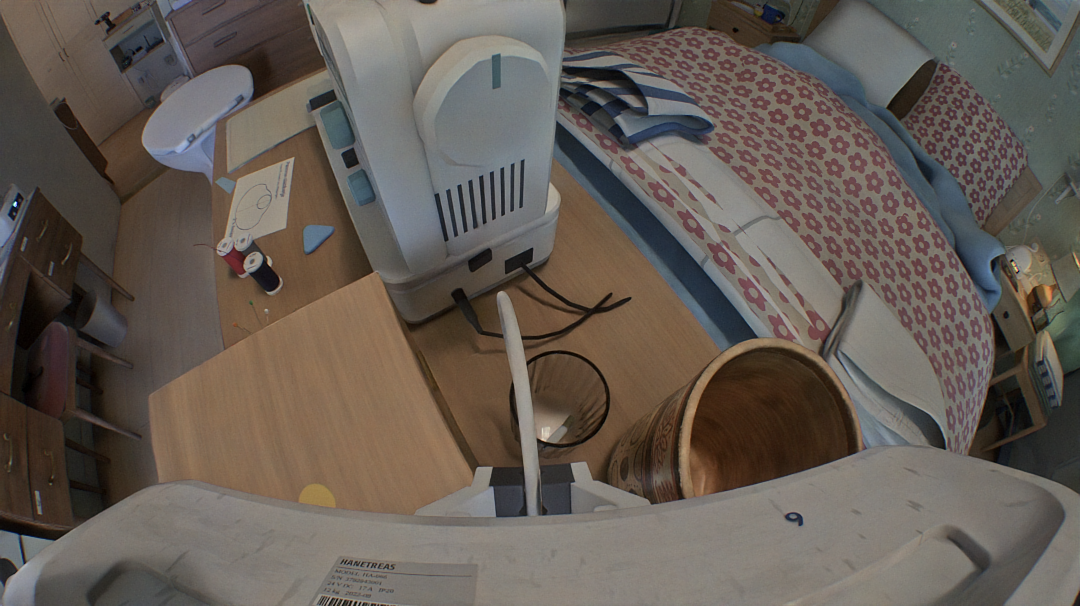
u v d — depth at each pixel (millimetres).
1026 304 687
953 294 581
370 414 189
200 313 1165
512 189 278
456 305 374
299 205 450
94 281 1047
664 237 702
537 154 261
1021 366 680
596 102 621
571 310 391
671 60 972
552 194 340
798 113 829
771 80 874
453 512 84
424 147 210
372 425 186
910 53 841
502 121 181
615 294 402
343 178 347
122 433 820
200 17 872
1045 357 556
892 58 912
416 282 305
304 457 175
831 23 1079
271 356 200
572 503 100
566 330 369
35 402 488
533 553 56
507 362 364
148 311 1153
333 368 199
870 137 740
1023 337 679
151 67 1806
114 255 1288
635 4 1910
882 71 970
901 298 612
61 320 870
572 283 406
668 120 635
